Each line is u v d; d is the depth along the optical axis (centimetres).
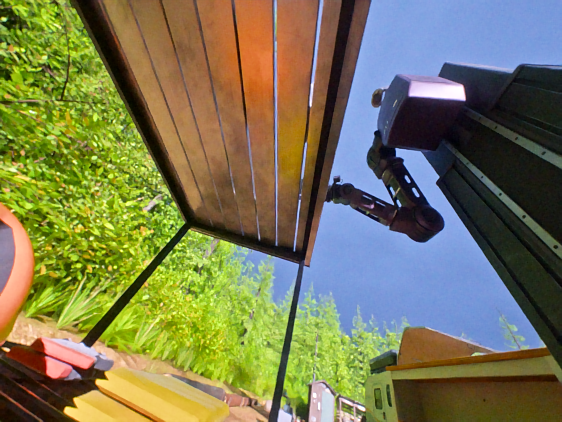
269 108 33.4
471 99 43.9
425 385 149.6
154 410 17.2
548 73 28.5
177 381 29.2
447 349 355.0
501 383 106.3
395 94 52.4
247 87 32.2
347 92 28.2
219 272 756.0
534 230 26.5
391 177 61.6
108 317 44.2
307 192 43.1
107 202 105.3
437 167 52.4
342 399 1409.9
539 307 25.2
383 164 63.5
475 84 43.5
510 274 29.1
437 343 357.5
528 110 30.5
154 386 19.1
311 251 57.8
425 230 48.0
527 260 27.1
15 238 13.5
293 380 2082.2
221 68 31.6
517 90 32.9
